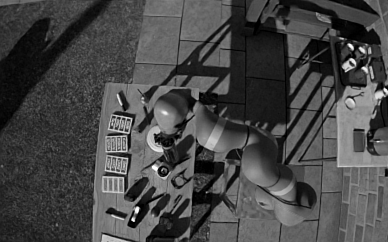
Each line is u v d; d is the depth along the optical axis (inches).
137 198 54.22
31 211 78.74
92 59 90.05
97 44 91.48
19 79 87.17
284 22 91.12
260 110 90.36
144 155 56.00
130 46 92.02
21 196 79.19
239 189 54.90
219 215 83.14
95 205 53.25
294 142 89.06
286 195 35.91
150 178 55.20
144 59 91.08
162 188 54.97
